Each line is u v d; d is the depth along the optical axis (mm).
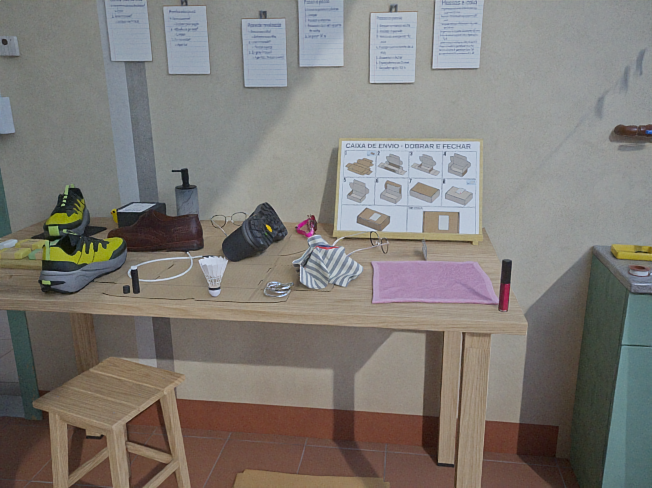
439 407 2068
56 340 2273
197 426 2299
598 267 1829
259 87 1886
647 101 1743
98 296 1358
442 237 1727
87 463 1860
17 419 2390
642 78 1727
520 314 1238
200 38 1861
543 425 2092
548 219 1881
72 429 2316
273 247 1704
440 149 1793
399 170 1797
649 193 1816
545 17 1715
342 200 1801
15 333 2275
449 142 1794
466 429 1331
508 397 2080
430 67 1797
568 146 1808
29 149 2058
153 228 1668
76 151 2036
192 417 2290
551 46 1735
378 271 1488
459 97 1810
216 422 2282
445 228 1744
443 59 1778
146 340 2219
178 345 2206
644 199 1823
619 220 1852
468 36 1751
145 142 1992
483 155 1851
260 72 1864
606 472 1745
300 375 2171
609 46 1714
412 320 1230
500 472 2047
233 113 1922
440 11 1742
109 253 1495
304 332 2118
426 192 1773
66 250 1448
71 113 1999
